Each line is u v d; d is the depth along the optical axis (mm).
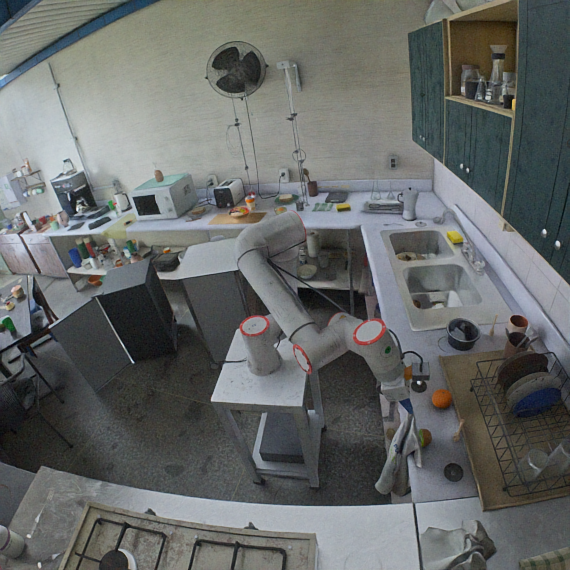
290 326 804
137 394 2427
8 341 2051
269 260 998
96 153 3390
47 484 937
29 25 1795
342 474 1692
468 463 823
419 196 2466
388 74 2136
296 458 1555
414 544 676
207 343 2386
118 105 2956
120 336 2548
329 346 760
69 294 4001
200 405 2267
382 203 2433
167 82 2680
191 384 2447
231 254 2206
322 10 2007
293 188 2908
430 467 845
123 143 3204
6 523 907
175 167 3184
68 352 2222
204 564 616
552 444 781
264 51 2305
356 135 2481
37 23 1846
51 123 3338
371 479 1633
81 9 1966
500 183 874
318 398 1734
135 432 2125
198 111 2766
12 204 4290
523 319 1148
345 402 2101
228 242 2368
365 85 2236
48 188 3991
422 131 1599
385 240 1968
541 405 793
